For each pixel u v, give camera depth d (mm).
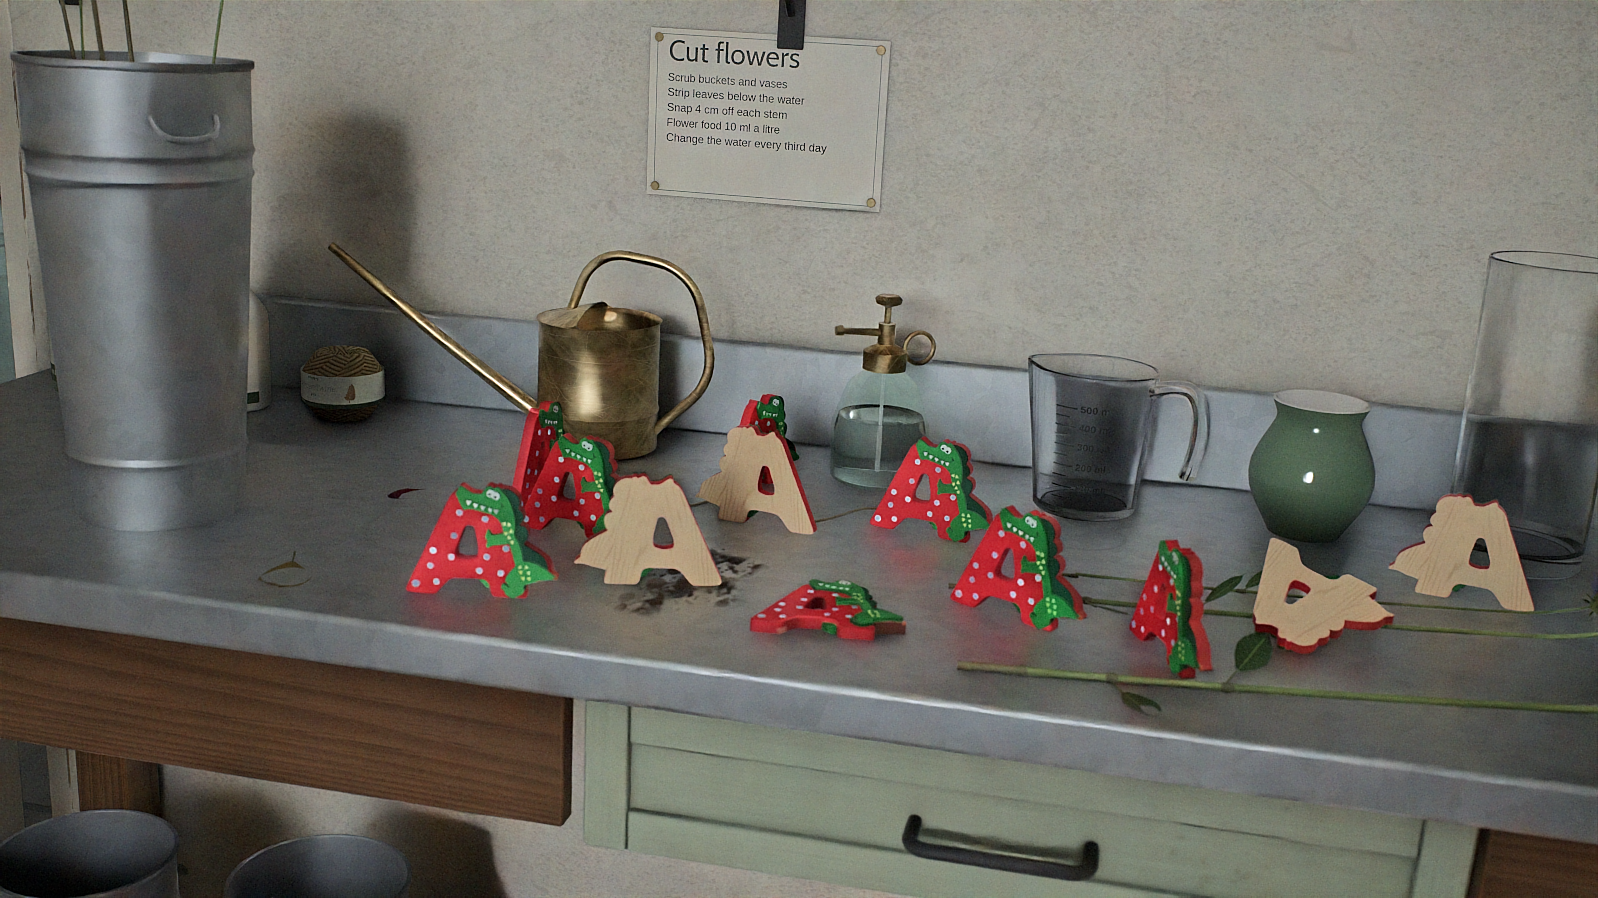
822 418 1494
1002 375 1448
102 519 1171
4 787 1767
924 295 1464
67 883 1521
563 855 1701
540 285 1540
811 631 1054
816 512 1303
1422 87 1332
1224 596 1163
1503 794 903
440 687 1077
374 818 1739
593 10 1460
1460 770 908
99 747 1149
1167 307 1422
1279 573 1106
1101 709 959
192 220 1117
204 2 1536
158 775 1784
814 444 1506
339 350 1499
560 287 1536
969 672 1002
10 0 1578
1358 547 1293
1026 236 1431
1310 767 923
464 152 1521
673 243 1501
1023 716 952
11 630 1138
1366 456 1279
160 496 1166
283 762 1119
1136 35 1368
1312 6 1333
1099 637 1072
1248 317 1409
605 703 1031
